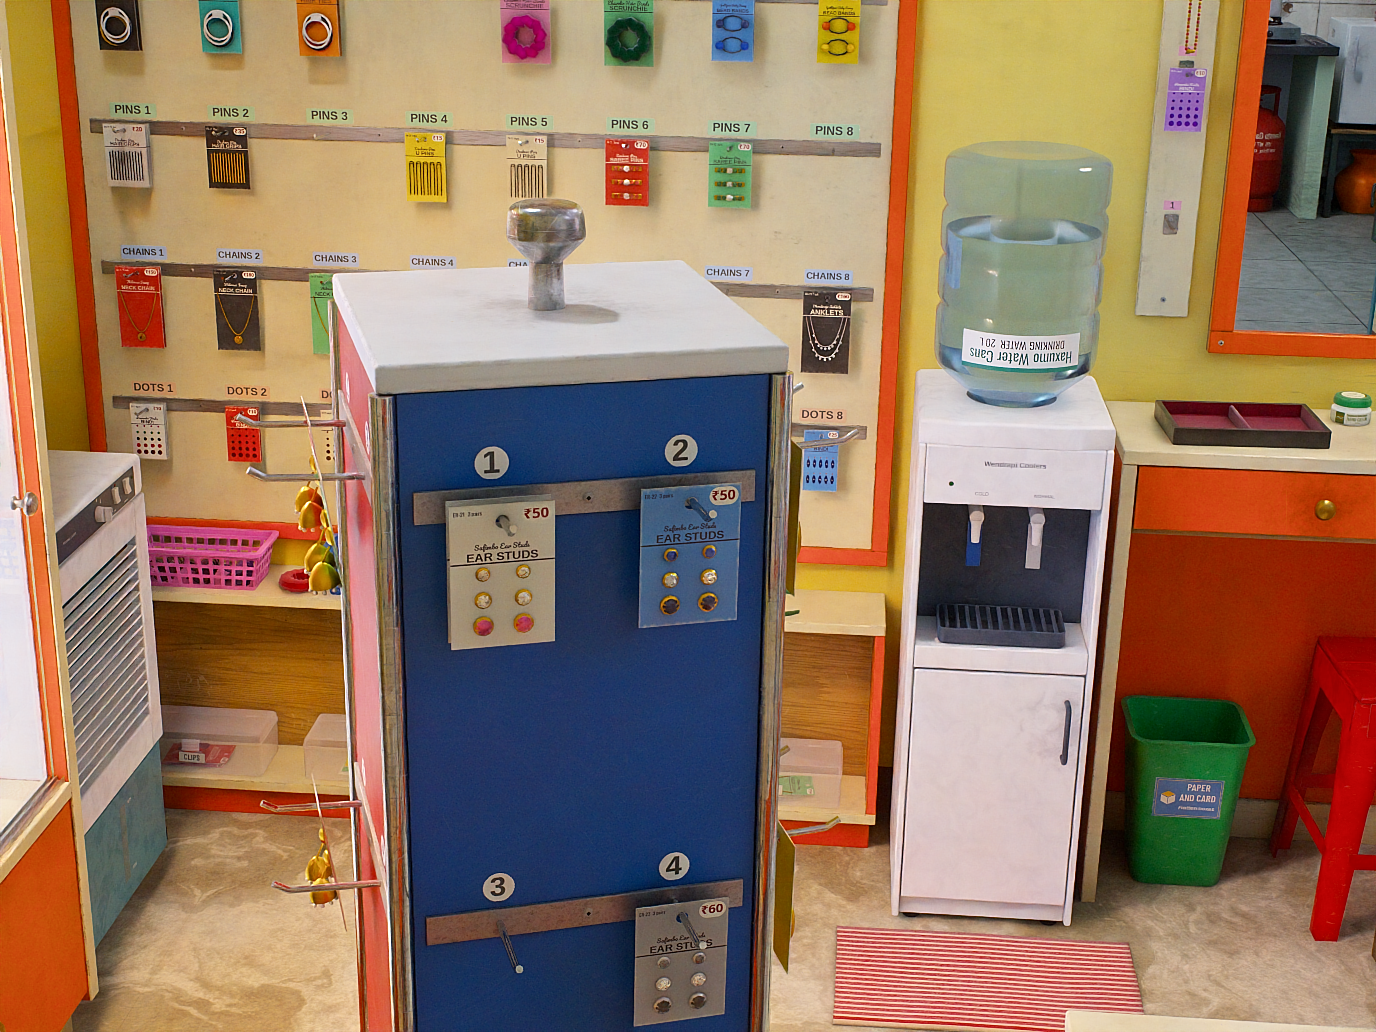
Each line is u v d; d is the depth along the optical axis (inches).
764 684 49.65
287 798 148.67
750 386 47.04
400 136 136.42
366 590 50.96
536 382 45.52
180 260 140.81
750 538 48.35
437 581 46.56
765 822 50.88
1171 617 143.51
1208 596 142.74
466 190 137.40
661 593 47.13
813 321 137.06
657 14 132.35
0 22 101.54
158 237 140.39
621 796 49.76
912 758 131.74
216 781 147.80
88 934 119.49
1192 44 130.09
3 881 107.12
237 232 139.78
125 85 136.97
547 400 45.81
